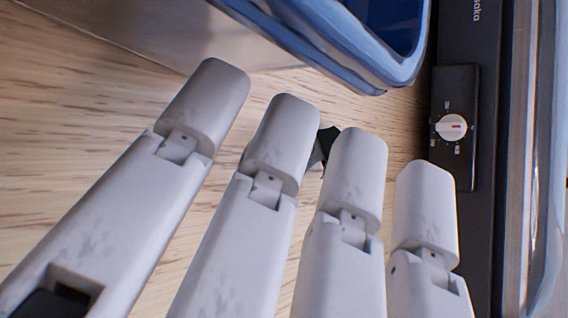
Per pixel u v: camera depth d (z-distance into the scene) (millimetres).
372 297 79
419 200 109
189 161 87
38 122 122
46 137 123
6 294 53
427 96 403
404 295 89
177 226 82
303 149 104
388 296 95
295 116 110
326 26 87
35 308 55
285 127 106
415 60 126
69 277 59
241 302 66
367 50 101
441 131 343
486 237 349
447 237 103
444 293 89
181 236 166
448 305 86
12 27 115
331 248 85
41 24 121
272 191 93
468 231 358
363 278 82
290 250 227
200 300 63
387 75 112
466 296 91
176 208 77
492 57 345
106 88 138
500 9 341
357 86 115
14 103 116
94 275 59
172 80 159
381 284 83
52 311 56
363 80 114
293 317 79
